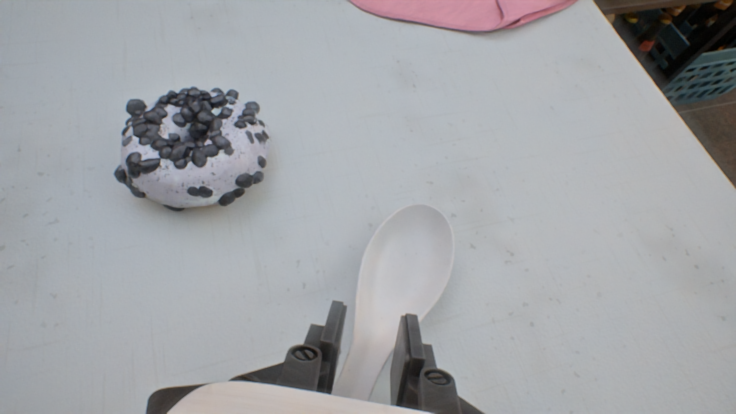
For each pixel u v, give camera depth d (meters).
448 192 0.265
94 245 0.223
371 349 0.189
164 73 0.281
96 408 0.189
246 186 0.226
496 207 0.264
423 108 0.294
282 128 0.272
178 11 0.309
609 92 0.324
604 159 0.293
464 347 0.221
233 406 0.098
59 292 0.210
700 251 0.267
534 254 0.252
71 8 0.297
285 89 0.287
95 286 0.213
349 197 0.254
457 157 0.278
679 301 0.249
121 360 0.199
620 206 0.276
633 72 0.338
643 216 0.274
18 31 0.282
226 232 0.235
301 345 0.145
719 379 0.230
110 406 0.190
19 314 0.203
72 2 0.300
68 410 0.188
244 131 0.230
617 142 0.301
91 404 0.190
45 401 0.188
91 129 0.255
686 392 0.225
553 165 0.285
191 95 0.235
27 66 0.270
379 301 0.223
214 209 0.240
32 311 0.205
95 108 0.262
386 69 0.307
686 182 0.292
